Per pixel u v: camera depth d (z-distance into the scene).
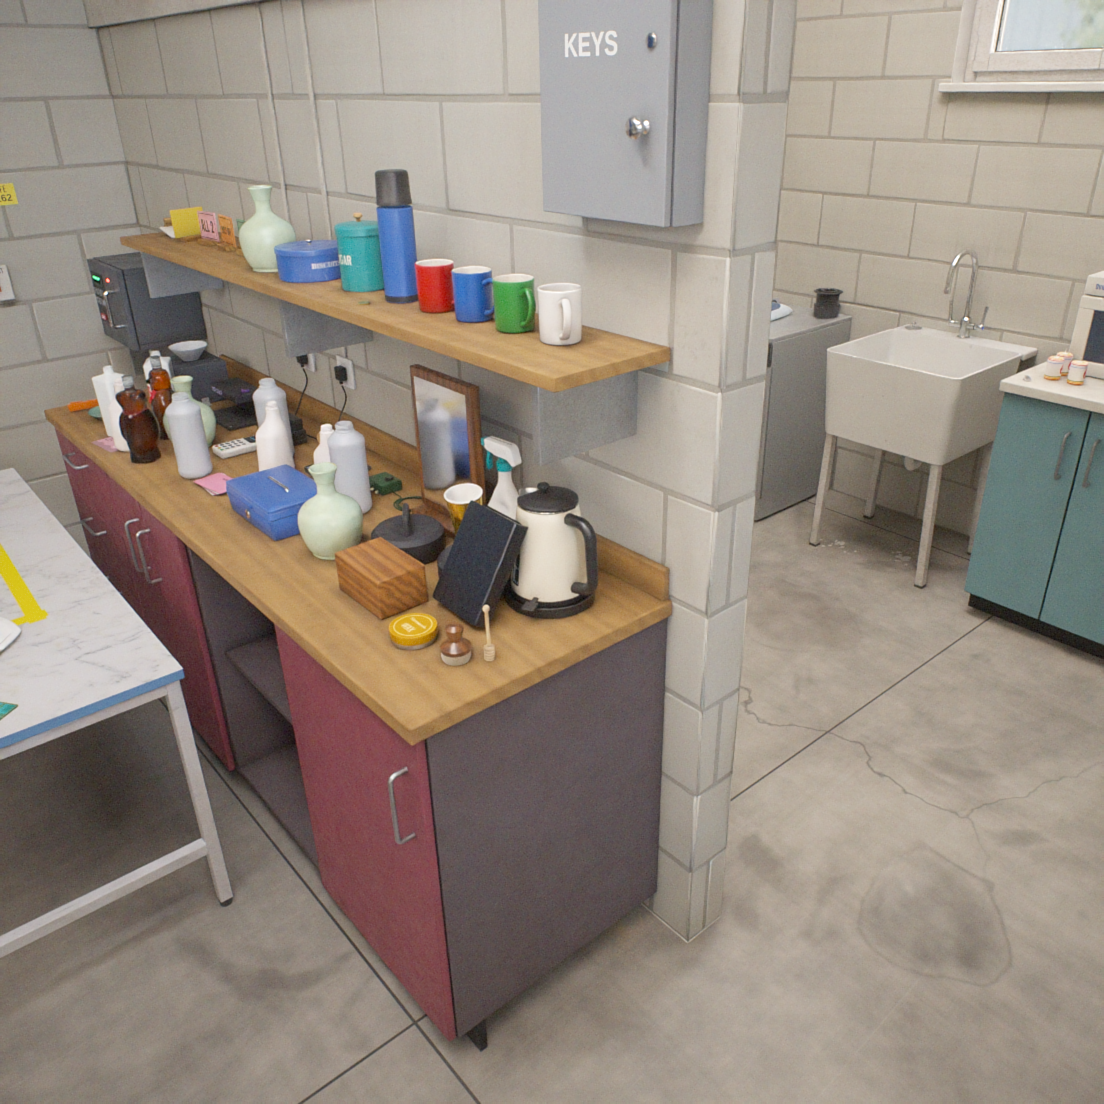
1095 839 2.464
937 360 3.786
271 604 1.866
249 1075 1.926
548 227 1.797
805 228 4.209
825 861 2.414
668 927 2.238
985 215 3.588
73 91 3.322
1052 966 2.120
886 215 3.895
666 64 1.350
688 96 1.391
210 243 2.754
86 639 2.124
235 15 2.494
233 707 2.547
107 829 2.570
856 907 2.280
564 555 1.761
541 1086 1.892
